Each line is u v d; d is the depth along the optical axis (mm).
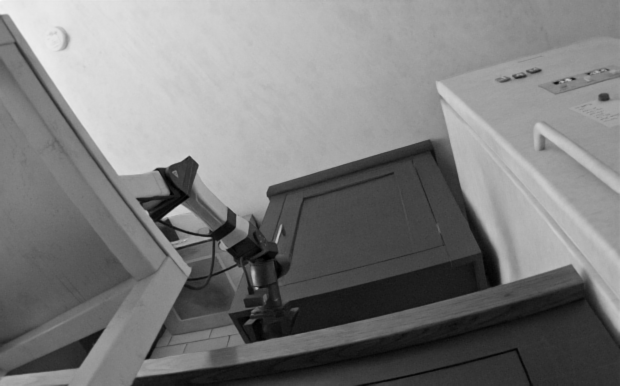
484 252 1308
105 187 409
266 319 943
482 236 1269
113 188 420
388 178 1716
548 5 1583
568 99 816
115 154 2015
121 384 313
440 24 1665
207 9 1708
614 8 1552
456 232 1196
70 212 442
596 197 493
